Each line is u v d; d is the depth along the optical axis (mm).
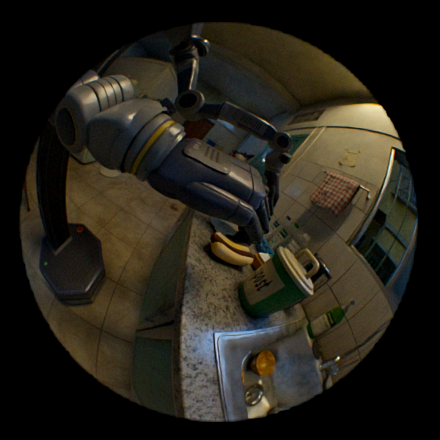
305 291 152
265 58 588
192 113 251
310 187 699
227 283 252
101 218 841
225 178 89
